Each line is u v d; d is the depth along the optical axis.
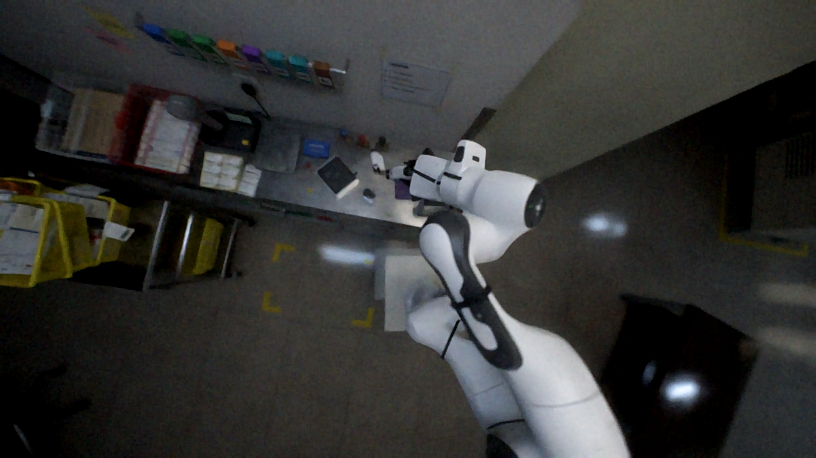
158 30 0.572
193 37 0.577
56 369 1.592
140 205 1.021
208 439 1.663
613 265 1.965
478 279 0.306
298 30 0.547
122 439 1.626
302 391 1.728
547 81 0.742
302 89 0.757
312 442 1.709
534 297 1.899
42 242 0.746
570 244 1.951
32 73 0.945
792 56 0.556
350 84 0.695
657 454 1.427
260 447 1.683
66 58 0.813
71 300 1.663
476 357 0.479
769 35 0.523
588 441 0.250
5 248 0.766
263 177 0.927
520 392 0.298
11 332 1.624
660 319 1.787
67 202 0.864
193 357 1.693
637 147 2.055
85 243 0.872
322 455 1.708
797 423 1.983
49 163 1.715
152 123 0.900
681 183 2.061
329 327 1.772
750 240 2.070
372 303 1.807
